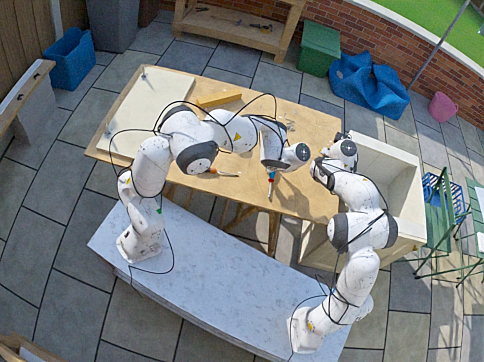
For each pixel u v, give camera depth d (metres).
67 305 1.474
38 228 1.642
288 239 2.065
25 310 1.346
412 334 1.882
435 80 3.228
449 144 3.123
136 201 0.957
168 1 3.026
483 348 1.899
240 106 1.578
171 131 0.810
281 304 1.280
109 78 2.411
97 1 2.010
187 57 2.746
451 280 2.196
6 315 1.267
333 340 1.238
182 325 1.626
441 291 2.121
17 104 1.565
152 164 0.802
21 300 1.367
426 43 2.843
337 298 0.859
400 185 1.854
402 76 3.344
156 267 1.233
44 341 1.297
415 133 3.012
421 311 1.994
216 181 1.328
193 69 2.674
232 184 1.339
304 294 1.326
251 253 1.370
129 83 1.495
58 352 1.297
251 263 1.346
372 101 3.025
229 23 2.825
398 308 1.973
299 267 1.981
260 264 1.353
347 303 0.849
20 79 1.652
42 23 1.719
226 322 1.188
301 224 2.144
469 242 2.461
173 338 1.571
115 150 1.261
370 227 0.823
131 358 1.437
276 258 1.978
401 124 3.015
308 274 1.970
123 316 1.555
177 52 2.758
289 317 1.257
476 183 1.808
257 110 1.591
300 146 1.100
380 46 3.085
